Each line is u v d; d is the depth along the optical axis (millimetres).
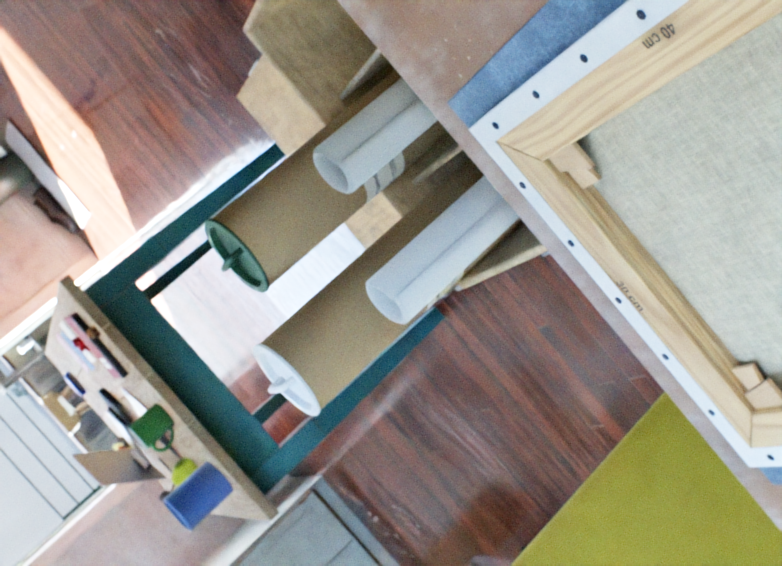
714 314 671
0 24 4330
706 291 662
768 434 684
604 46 552
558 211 691
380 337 948
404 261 881
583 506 1205
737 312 651
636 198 650
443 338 3117
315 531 5448
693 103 560
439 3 675
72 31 3723
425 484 4256
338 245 3233
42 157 5363
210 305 4865
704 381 698
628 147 620
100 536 5784
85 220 5616
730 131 554
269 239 922
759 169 555
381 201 1573
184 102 3381
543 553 1179
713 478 1214
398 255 891
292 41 1056
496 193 914
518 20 629
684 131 579
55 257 5977
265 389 5172
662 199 630
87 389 3734
